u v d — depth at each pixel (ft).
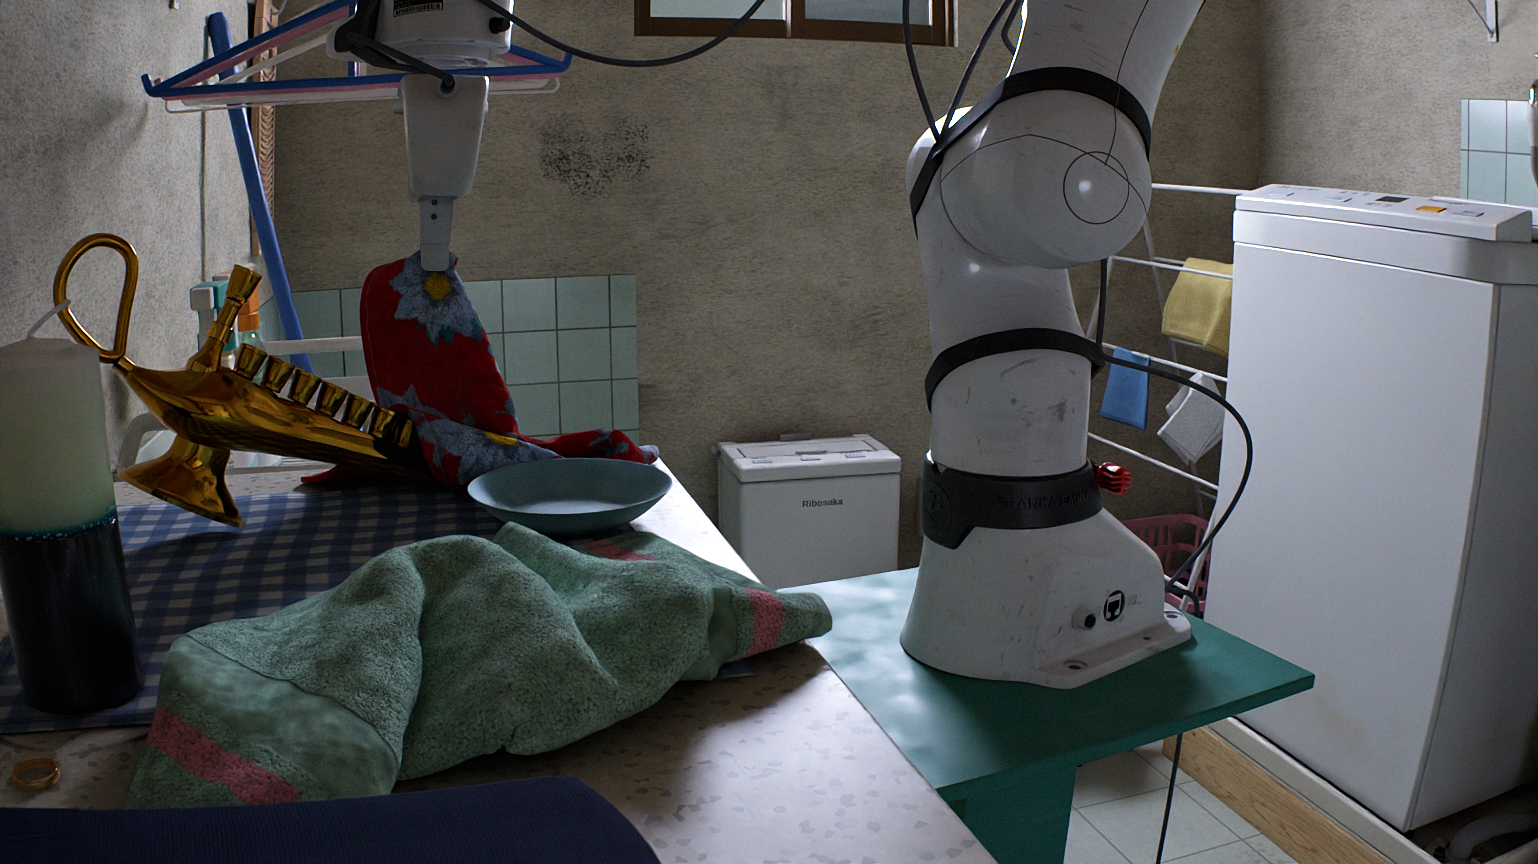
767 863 1.136
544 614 1.424
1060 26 2.356
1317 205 5.108
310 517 2.258
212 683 1.252
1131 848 5.542
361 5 2.316
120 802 1.168
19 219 2.237
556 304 7.178
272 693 1.256
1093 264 8.102
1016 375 2.494
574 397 7.335
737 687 1.549
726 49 7.105
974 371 2.528
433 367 2.504
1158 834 5.650
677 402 7.524
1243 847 5.447
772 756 1.361
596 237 7.158
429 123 2.125
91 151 2.800
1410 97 6.642
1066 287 2.694
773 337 7.599
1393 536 4.757
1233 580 5.967
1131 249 8.160
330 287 6.785
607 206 7.133
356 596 1.462
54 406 1.283
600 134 7.022
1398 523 4.723
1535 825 4.539
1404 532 4.686
